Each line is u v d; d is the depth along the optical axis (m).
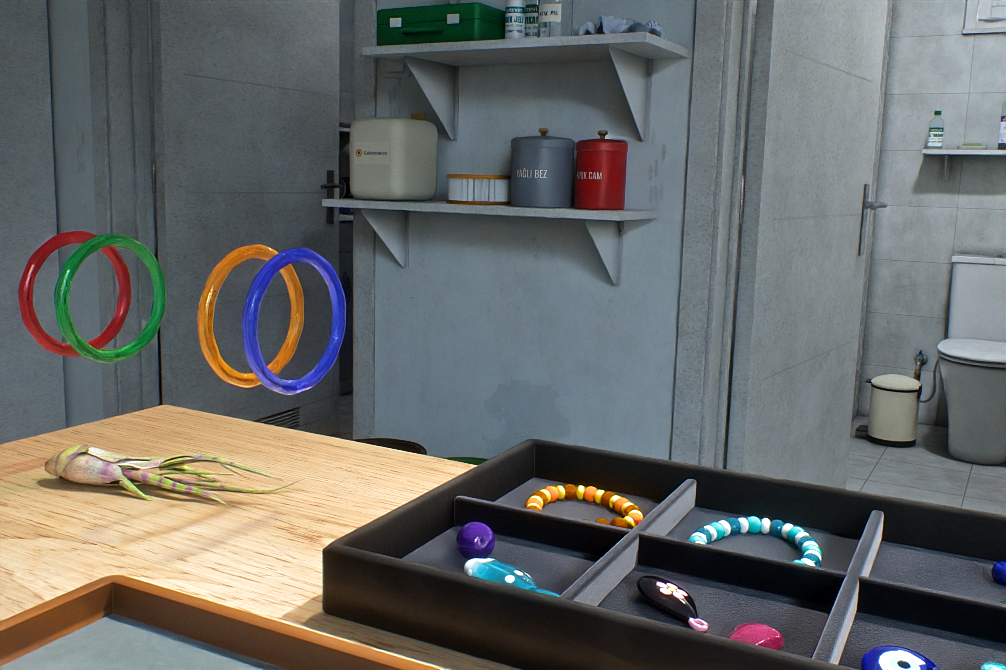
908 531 0.472
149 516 0.507
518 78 2.228
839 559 0.452
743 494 0.508
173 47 3.039
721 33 1.975
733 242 2.110
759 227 2.152
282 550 0.467
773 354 2.324
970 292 4.132
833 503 0.487
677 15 2.028
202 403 3.301
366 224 2.478
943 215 4.313
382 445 2.483
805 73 2.287
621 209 2.017
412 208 2.154
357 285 2.517
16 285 2.965
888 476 3.636
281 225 3.577
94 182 2.969
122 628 0.374
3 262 2.921
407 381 2.492
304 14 3.579
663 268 2.112
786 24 2.148
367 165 2.208
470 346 2.384
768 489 0.501
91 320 3.076
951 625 0.378
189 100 3.119
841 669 0.306
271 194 3.512
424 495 0.462
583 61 2.144
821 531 0.488
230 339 3.394
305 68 3.614
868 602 0.392
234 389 3.436
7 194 2.910
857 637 0.374
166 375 3.165
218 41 3.207
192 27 3.101
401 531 0.438
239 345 3.438
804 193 2.379
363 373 2.543
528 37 2.105
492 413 2.376
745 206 2.162
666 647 0.330
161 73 3.007
